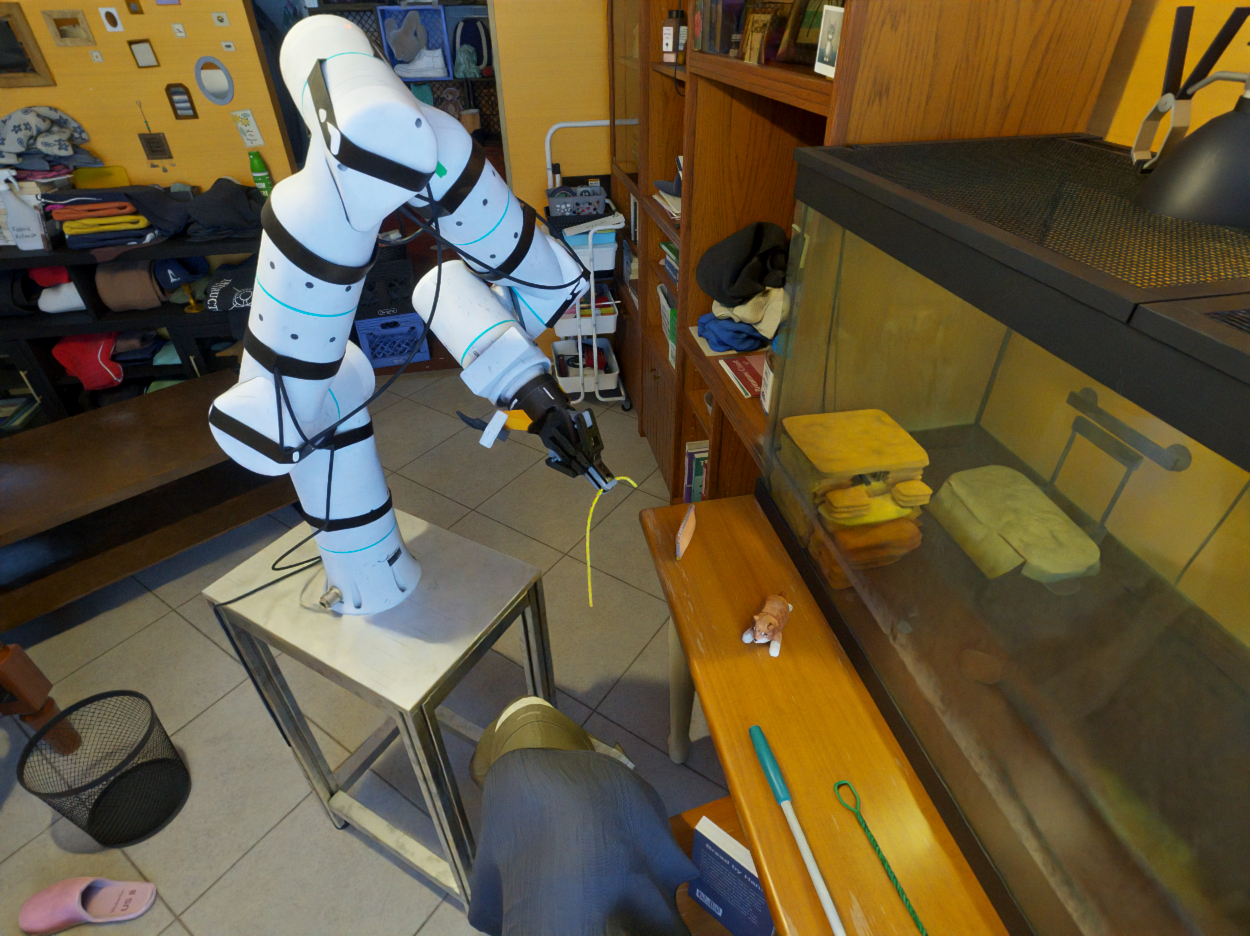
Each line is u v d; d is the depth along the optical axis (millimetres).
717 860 904
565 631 2035
